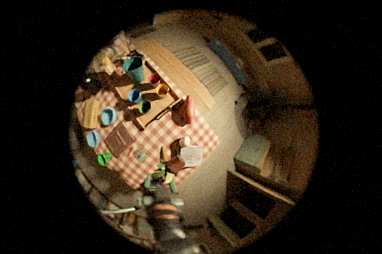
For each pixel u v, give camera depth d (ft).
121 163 1.277
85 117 0.548
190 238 4.064
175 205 0.344
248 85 6.002
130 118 1.327
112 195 2.435
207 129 2.091
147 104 1.341
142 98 1.368
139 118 1.400
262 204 6.401
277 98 4.115
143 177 1.526
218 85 4.996
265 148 4.456
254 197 8.960
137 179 1.457
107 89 0.889
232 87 5.632
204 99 3.056
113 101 1.071
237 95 5.941
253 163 4.497
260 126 7.011
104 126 1.028
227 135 5.750
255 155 4.810
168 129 1.700
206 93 3.065
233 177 6.977
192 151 1.744
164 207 0.284
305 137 1.865
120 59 0.819
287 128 4.152
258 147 5.044
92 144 0.780
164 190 0.405
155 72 1.368
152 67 1.255
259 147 4.967
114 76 0.857
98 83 0.612
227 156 6.033
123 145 1.246
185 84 2.677
